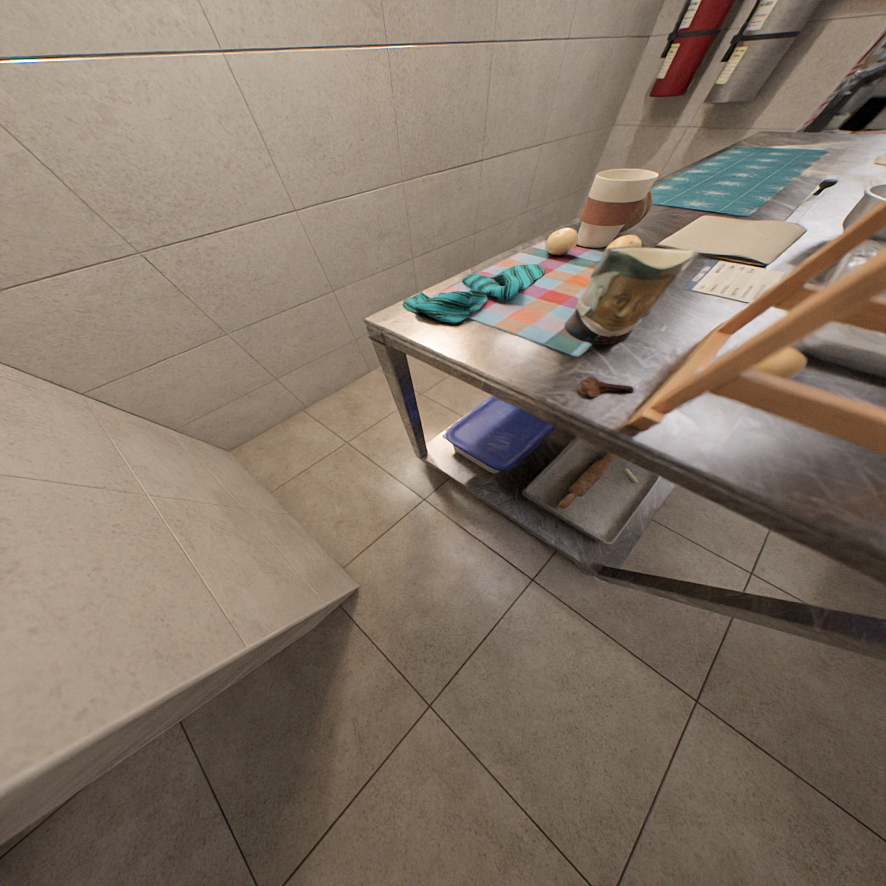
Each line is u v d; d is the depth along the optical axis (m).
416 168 0.901
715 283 0.392
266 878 0.571
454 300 0.350
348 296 1.073
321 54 0.594
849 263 0.404
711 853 0.565
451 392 1.393
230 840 0.602
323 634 0.816
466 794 0.625
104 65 0.449
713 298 0.371
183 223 0.635
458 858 0.575
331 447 1.222
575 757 0.651
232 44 0.514
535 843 0.582
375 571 0.912
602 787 0.623
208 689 0.388
